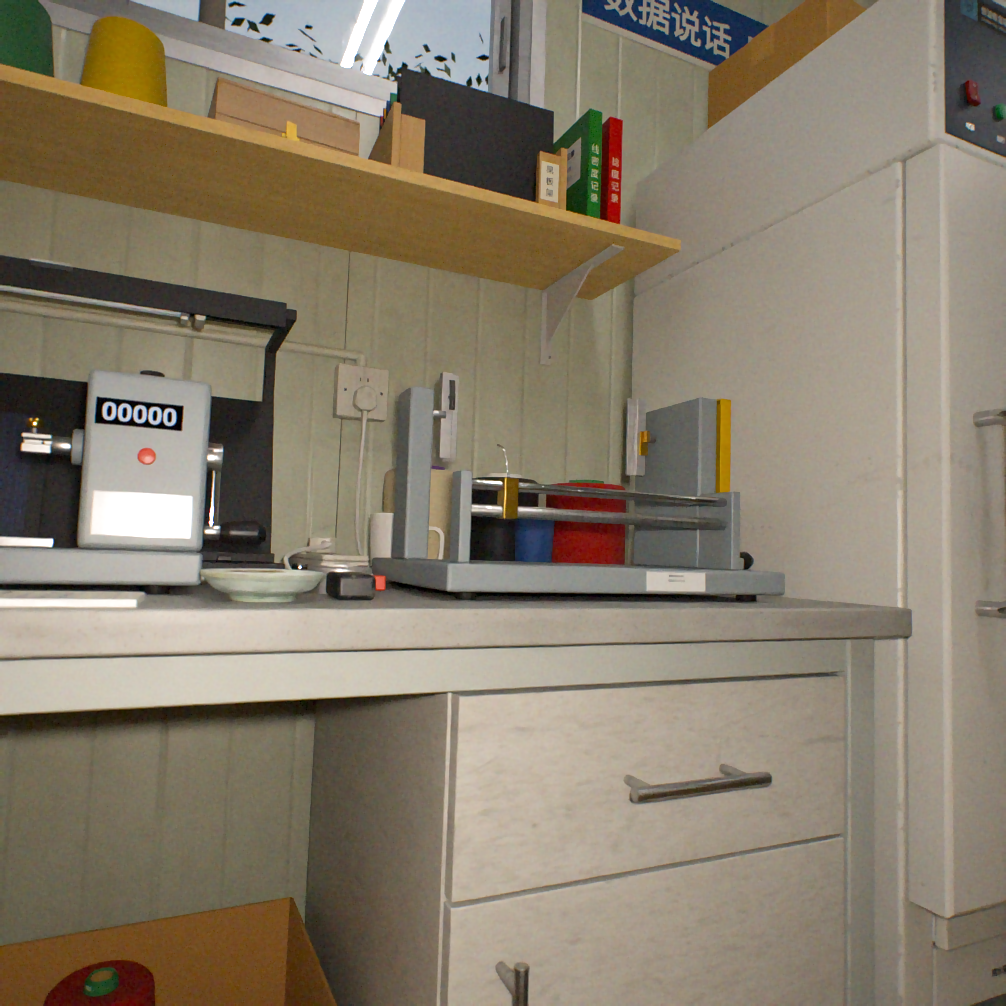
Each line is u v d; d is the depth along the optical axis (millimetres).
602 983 640
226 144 913
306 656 550
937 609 833
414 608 555
